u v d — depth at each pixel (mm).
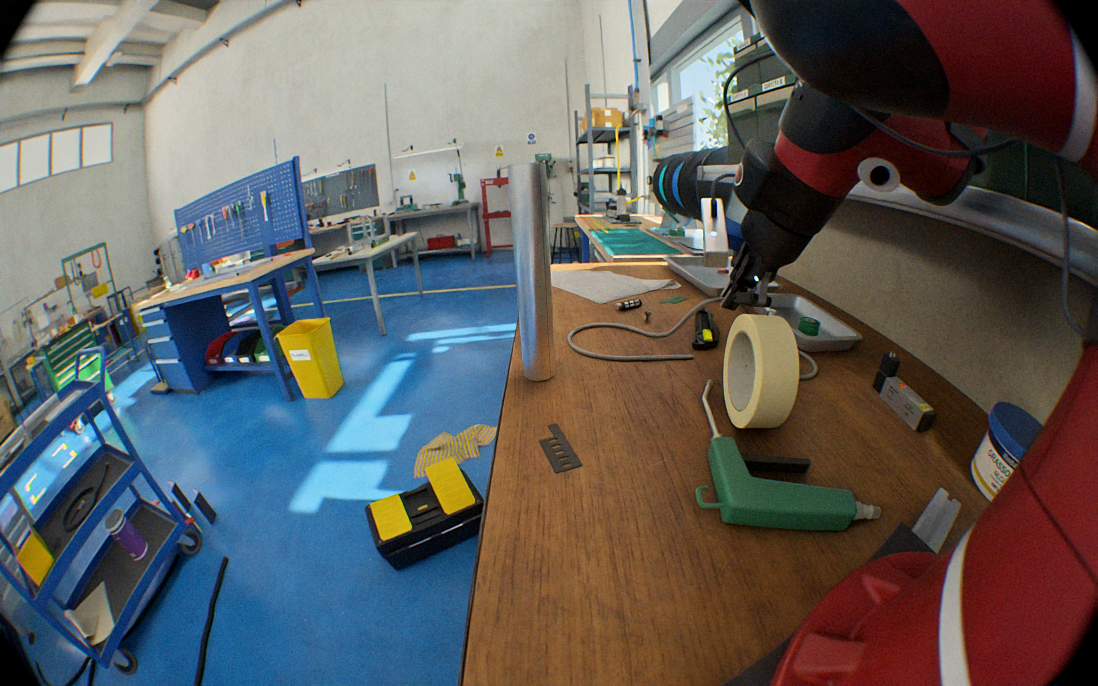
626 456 305
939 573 58
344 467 1477
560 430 344
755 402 272
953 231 290
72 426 1155
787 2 80
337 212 5820
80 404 430
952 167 131
